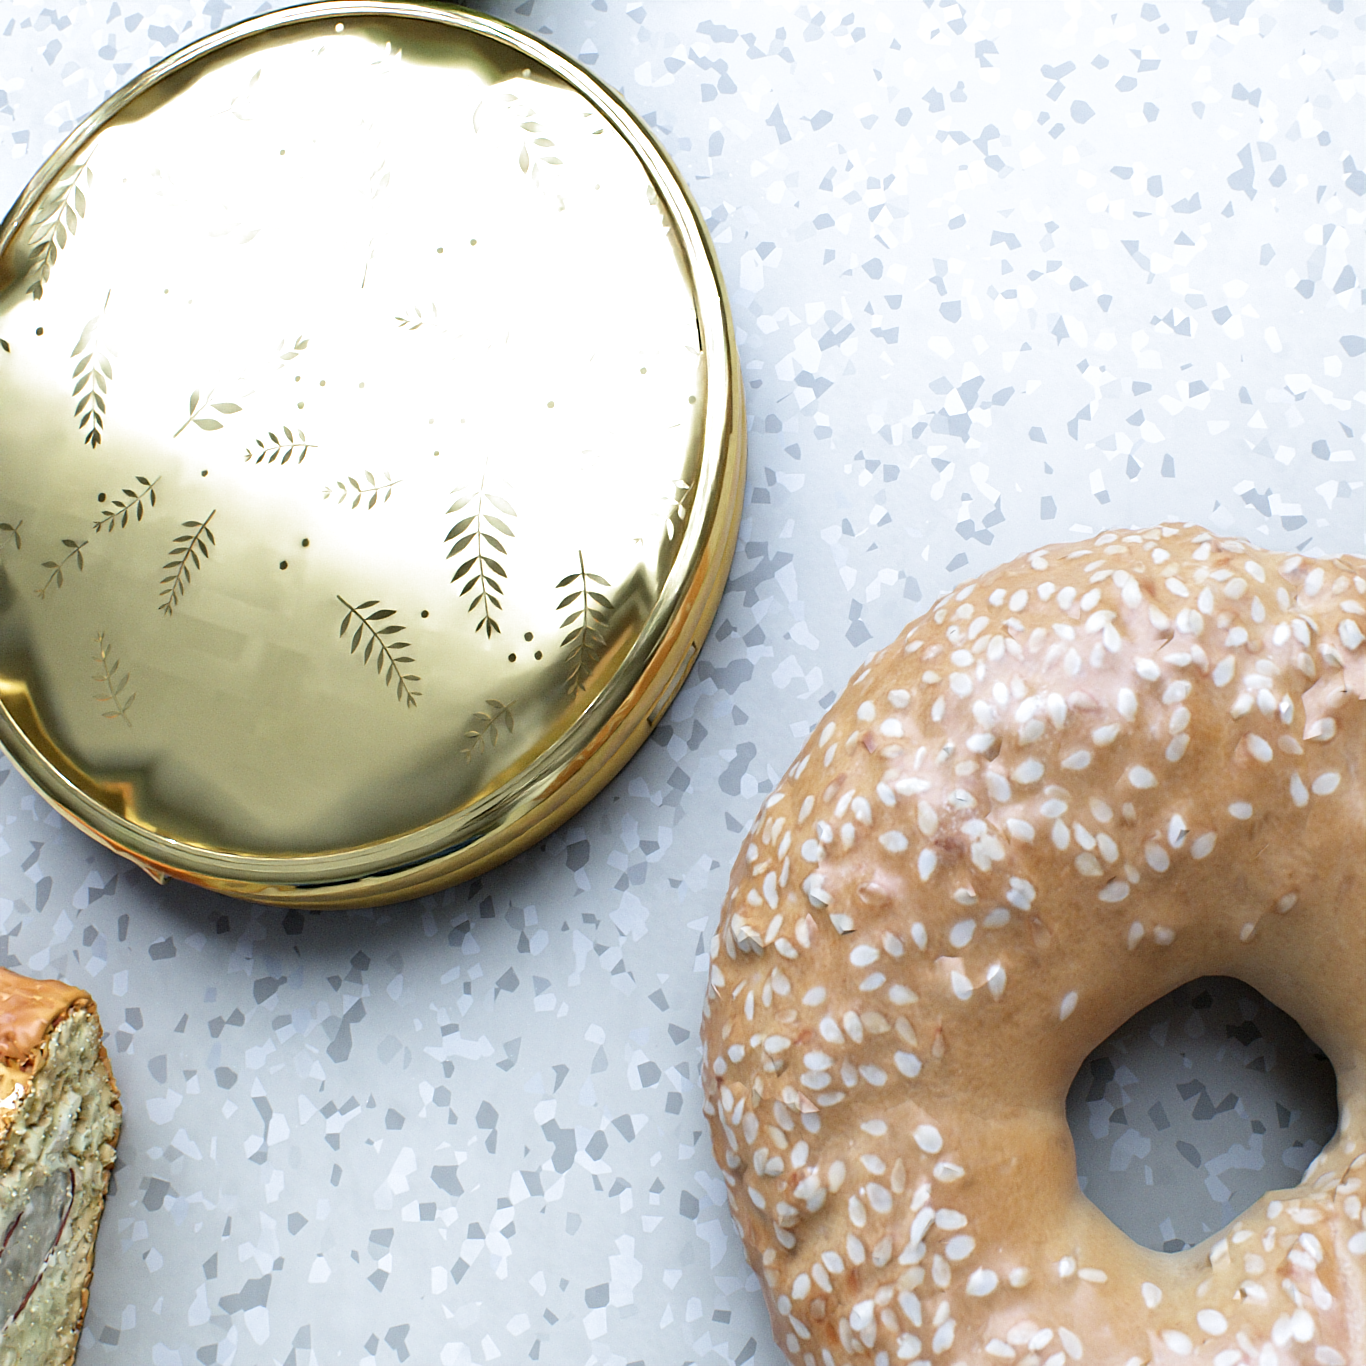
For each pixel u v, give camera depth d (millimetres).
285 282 162
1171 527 141
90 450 160
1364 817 125
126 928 163
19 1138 140
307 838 149
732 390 154
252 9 186
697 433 153
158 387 161
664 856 158
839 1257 128
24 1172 142
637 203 160
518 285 159
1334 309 161
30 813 167
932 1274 125
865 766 132
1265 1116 145
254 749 151
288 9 170
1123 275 165
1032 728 127
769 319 169
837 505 163
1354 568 134
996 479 162
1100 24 172
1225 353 162
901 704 133
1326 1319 120
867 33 175
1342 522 156
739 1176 135
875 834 129
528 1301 150
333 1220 154
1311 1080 145
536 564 152
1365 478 157
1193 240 165
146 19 187
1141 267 165
